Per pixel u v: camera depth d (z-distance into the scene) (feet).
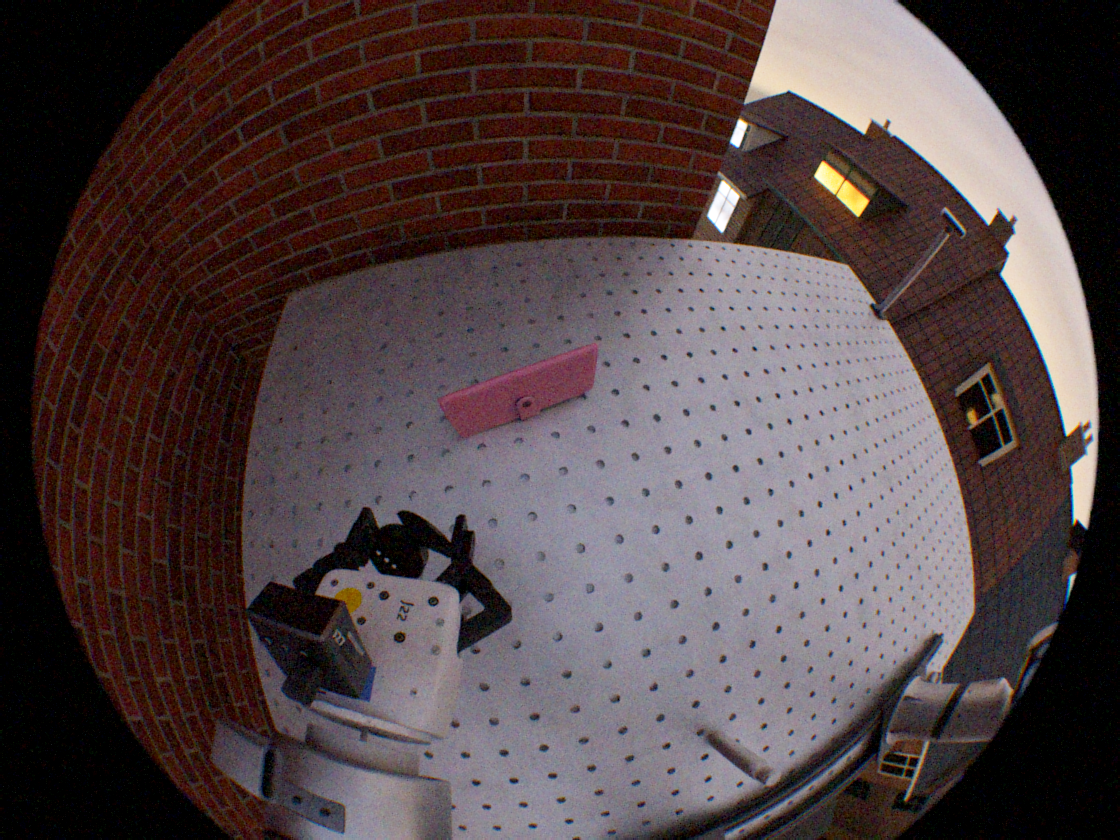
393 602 0.525
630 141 2.004
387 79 1.141
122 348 0.853
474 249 1.993
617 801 0.757
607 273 1.966
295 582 0.544
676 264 2.085
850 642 1.073
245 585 0.990
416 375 1.553
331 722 0.792
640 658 1.091
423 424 1.447
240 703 1.242
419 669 0.421
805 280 2.268
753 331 1.881
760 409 1.630
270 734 1.339
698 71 1.381
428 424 1.449
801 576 1.250
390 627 0.474
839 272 2.490
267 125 0.976
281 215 1.709
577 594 1.196
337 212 1.948
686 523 1.346
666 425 1.541
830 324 2.055
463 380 1.560
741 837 0.518
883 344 2.097
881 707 0.788
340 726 0.794
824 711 0.901
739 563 1.277
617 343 1.725
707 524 1.349
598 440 1.482
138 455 1.082
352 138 1.448
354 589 0.529
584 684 1.035
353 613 0.478
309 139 1.283
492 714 0.947
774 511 1.389
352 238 2.228
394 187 1.958
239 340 2.605
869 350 2.013
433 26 0.875
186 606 1.219
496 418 1.401
